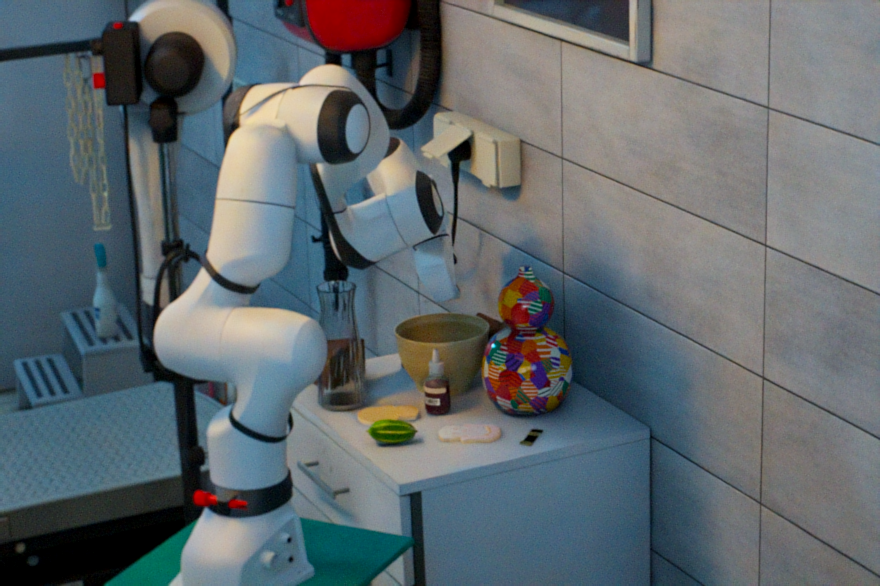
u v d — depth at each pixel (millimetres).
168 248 3385
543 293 3172
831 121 2629
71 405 4484
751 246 2845
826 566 2817
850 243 2639
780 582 2929
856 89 2570
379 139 2892
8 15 5130
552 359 3178
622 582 3232
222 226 2632
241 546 2659
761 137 2776
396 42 3787
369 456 3047
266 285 4664
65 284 5427
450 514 3009
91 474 4104
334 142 2692
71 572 4086
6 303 5344
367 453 3058
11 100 5199
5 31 5138
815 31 2625
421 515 2980
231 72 3370
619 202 3149
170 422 4395
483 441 3105
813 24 2626
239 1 4516
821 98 2639
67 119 5303
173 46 3231
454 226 3532
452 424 3179
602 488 3157
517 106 3396
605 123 3145
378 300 4075
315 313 4408
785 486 2874
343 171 2910
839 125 2615
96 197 4163
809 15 2630
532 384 3167
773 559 2935
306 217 4358
